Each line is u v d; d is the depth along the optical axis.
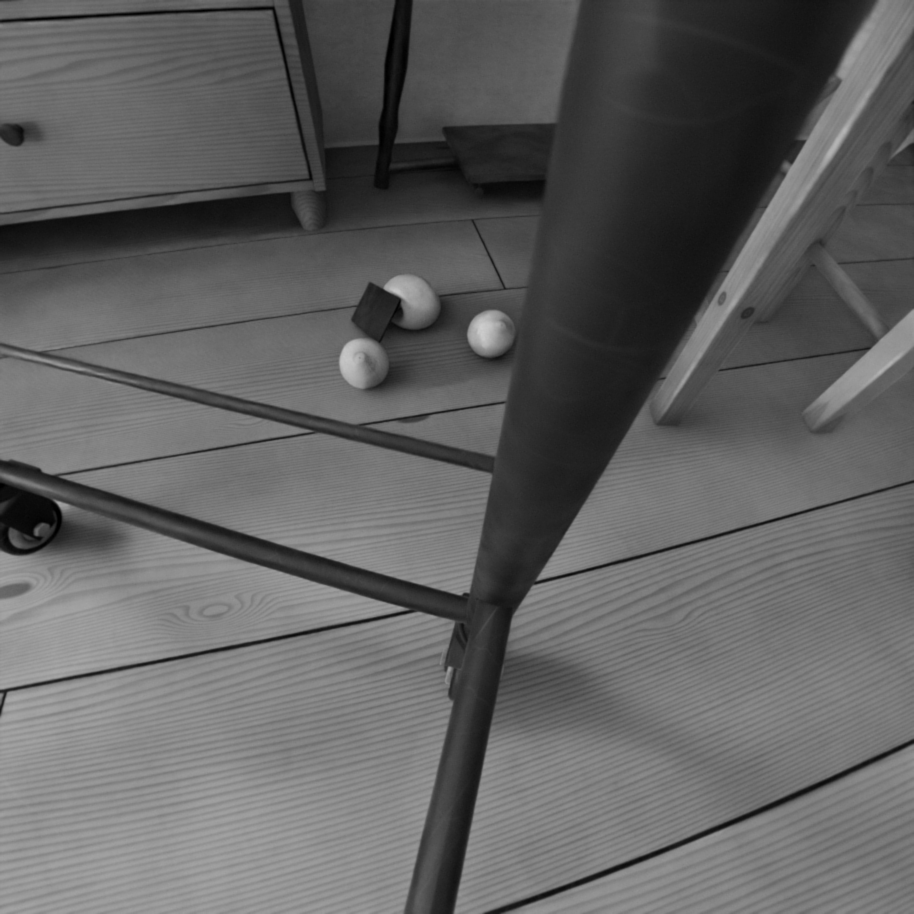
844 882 0.299
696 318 0.464
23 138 0.523
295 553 0.296
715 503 0.490
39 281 0.669
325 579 0.289
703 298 0.061
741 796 0.330
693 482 0.505
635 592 0.427
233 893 0.283
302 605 0.404
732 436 0.548
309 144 0.644
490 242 0.779
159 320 0.623
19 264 0.695
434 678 0.375
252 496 0.467
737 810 0.325
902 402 0.604
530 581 0.173
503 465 0.110
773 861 0.306
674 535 0.465
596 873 0.301
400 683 0.371
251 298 0.659
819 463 0.531
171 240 0.749
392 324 0.636
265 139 0.620
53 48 0.478
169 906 0.276
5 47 0.465
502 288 0.699
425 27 0.854
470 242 0.775
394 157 0.980
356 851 0.302
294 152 0.645
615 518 0.474
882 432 0.567
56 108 0.524
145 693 0.352
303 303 0.656
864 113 0.254
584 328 0.064
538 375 0.078
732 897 0.293
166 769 0.322
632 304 0.058
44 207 0.612
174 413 0.526
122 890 0.279
